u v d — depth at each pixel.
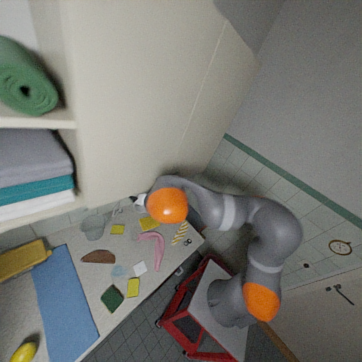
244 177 1.292
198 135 0.636
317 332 1.295
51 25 0.258
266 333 1.578
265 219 0.467
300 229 0.425
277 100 0.998
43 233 0.786
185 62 0.368
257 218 0.497
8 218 0.362
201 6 0.308
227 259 1.687
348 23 0.725
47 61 0.348
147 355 1.168
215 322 0.805
